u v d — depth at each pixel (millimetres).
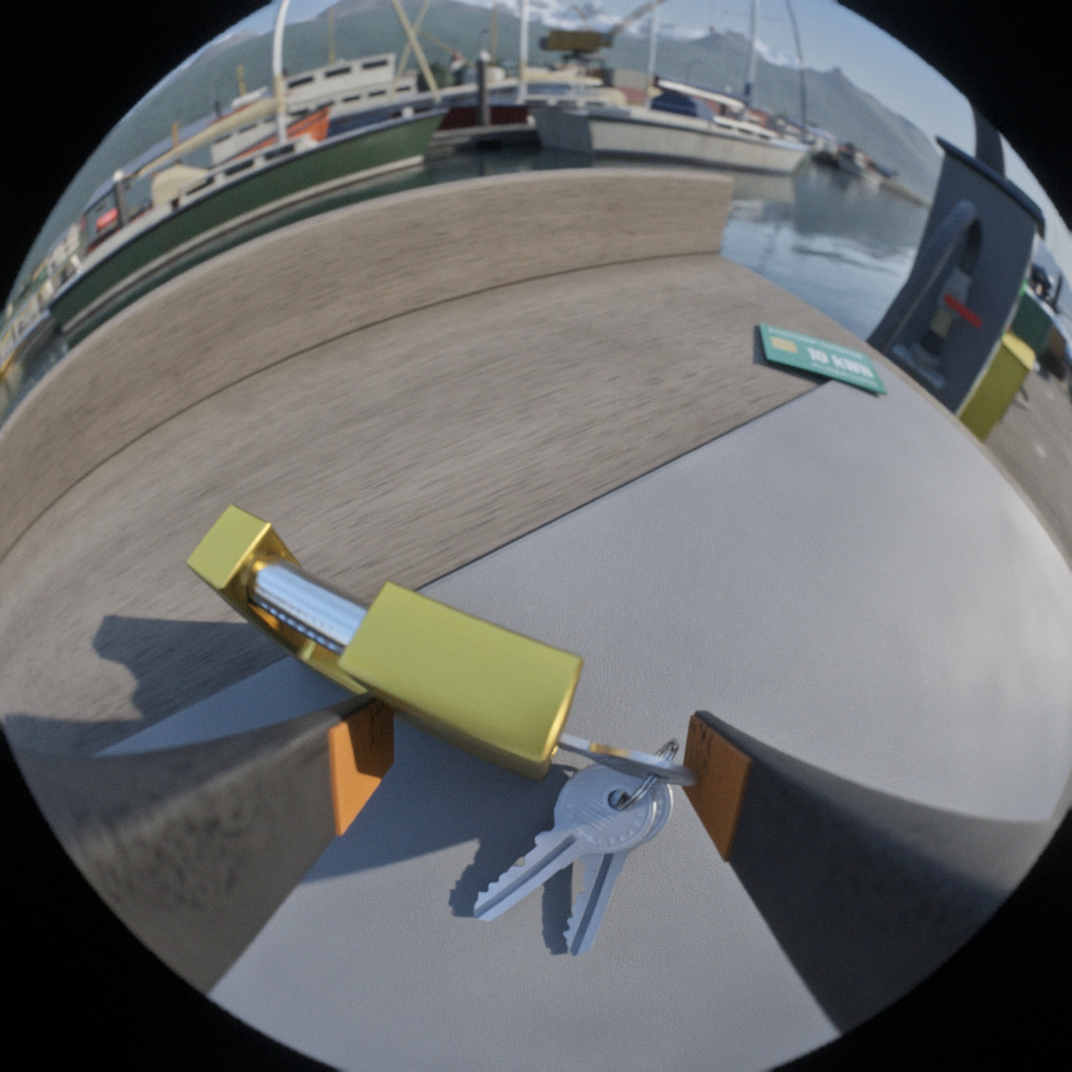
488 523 164
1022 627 128
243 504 166
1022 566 149
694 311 274
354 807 67
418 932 78
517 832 99
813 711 118
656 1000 66
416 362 226
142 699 109
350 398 208
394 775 106
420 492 172
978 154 1274
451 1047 52
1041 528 167
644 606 140
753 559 152
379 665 65
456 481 176
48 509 159
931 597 141
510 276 280
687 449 190
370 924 78
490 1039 56
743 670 127
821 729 114
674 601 141
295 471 178
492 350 233
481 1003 65
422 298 258
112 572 140
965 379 654
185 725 104
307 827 51
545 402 206
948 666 122
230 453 185
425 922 81
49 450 142
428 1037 54
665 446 191
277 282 194
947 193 455
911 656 126
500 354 231
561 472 180
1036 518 178
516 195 234
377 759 81
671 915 83
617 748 79
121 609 130
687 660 129
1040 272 1853
